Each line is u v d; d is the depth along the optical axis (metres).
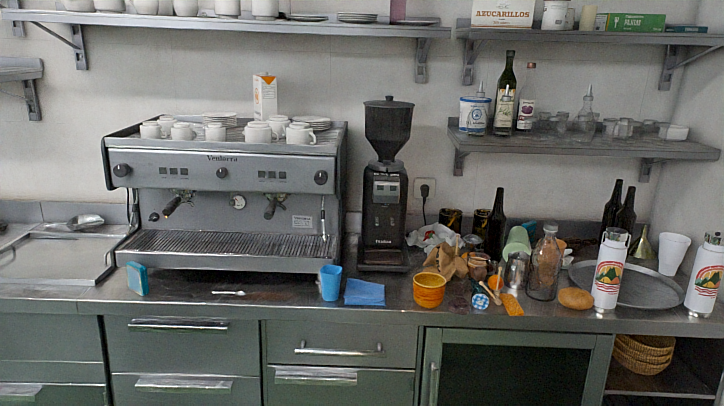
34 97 1.997
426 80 1.975
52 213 2.141
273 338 1.621
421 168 2.085
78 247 1.892
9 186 2.133
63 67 1.979
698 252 1.562
